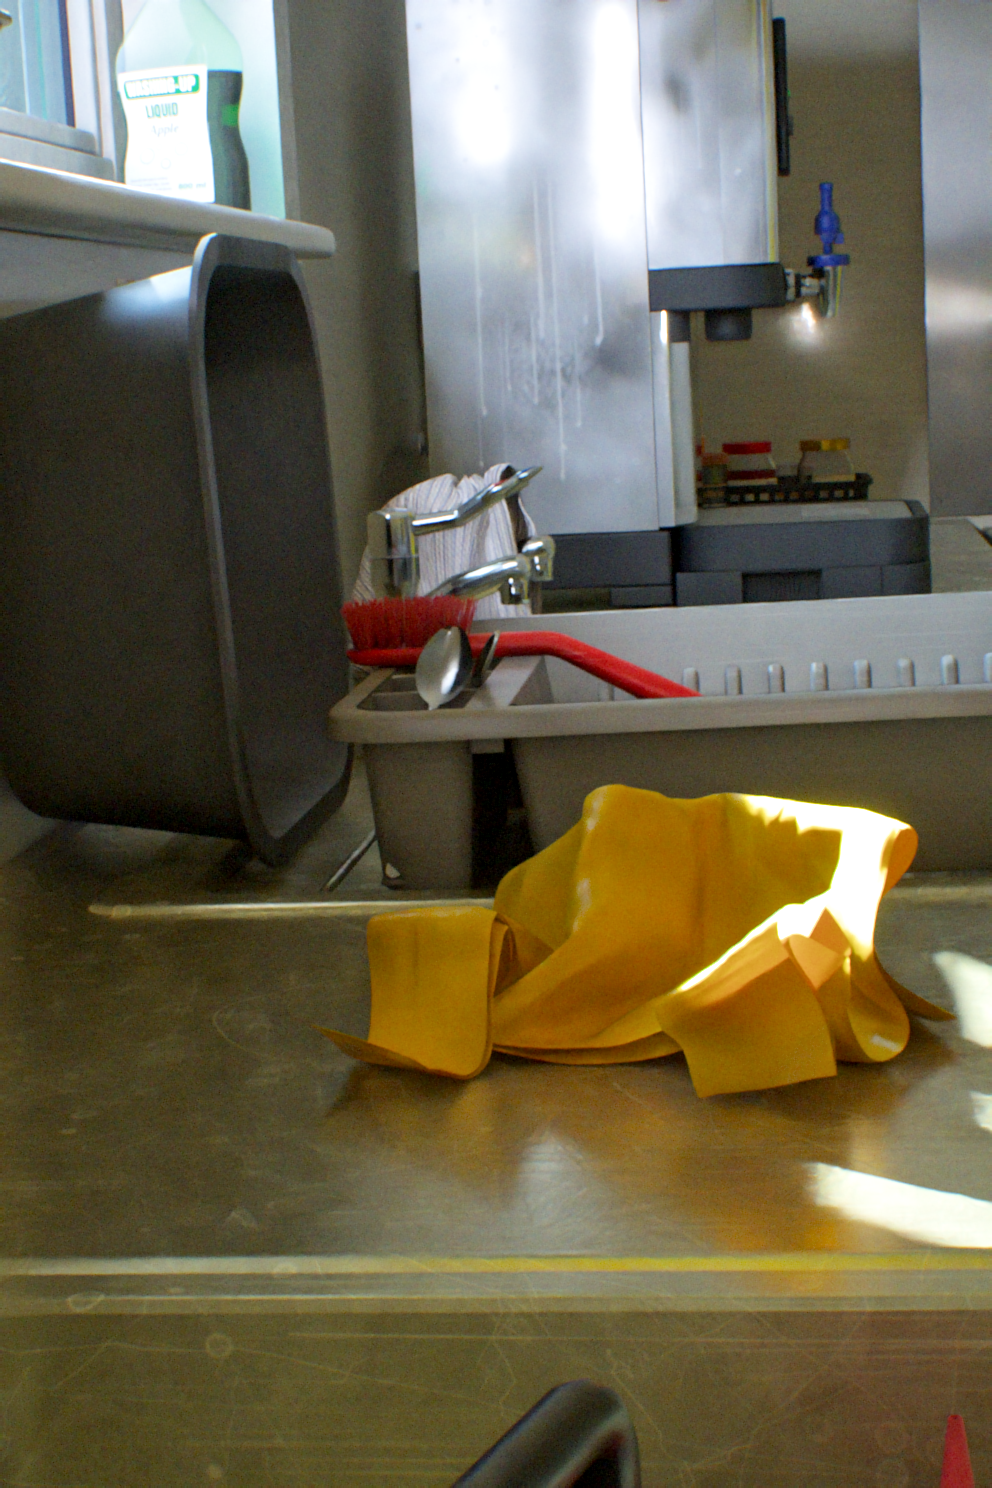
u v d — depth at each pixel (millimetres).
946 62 3376
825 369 3462
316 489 1553
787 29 3399
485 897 1223
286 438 1548
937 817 1229
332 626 1565
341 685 1569
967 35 3368
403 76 2824
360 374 2493
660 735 1230
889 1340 699
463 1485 434
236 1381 722
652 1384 708
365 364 2523
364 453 2501
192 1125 895
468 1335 713
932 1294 700
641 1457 710
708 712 1210
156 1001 1070
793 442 3482
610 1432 471
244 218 1808
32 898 1289
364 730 1232
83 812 1337
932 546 3059
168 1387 724
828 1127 857
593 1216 782
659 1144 848
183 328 1258
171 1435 725
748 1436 706
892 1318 698
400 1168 836
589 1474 479
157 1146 873
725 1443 707
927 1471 701
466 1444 715
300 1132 880
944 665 1450
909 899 1191
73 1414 728
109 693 1291
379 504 2580
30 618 1295
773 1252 732
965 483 3458
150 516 1269
